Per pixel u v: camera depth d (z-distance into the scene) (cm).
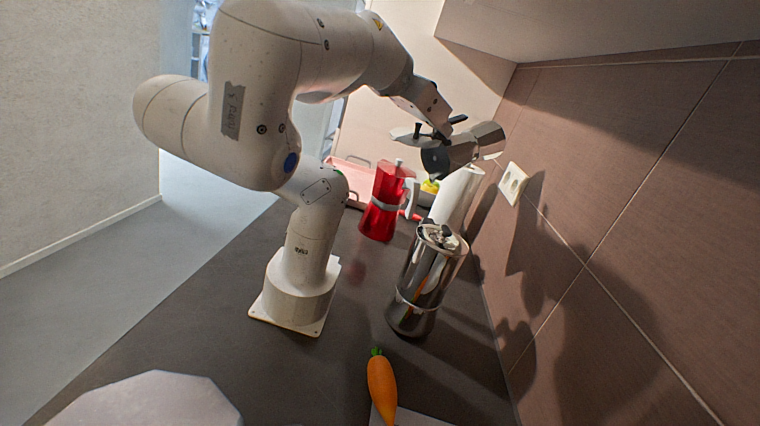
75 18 134.7
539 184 70.0
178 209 219.2
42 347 118.7
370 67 42.6
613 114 52.8
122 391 21.7
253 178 27.1
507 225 79.4
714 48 38.1
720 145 33.7
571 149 61.9
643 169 42.8
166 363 43.2
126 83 168.3
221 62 23.1
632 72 51.5
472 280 84.6
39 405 103.4
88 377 39.1
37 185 141.4
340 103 433.2
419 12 113.9
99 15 143.8
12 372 109.1
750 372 25.4
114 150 174.3
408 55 45.8
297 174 46.3
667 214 37.1
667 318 33.2
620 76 54.2
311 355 50.7
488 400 52.8
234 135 25.3
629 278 39.4
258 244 71.9
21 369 110.7
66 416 19.6
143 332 46.1
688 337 30.7
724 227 30.7
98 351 123.1
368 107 129.3
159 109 27.8
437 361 57.0
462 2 56.6
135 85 174.1
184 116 27.2
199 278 58.1
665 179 38.9
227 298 55.9
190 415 21.6
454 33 94.1
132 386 22.1
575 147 60.7
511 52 94.9
